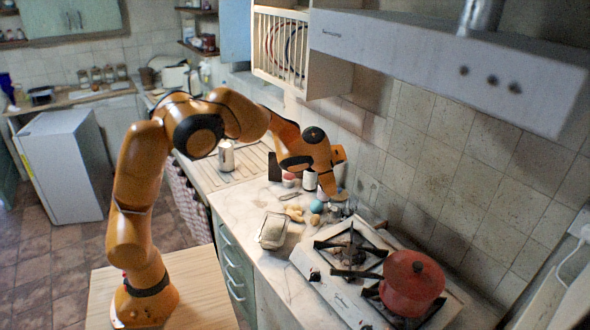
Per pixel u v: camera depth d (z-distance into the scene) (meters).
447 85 0.505
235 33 2.094
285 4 1.421
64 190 2.163
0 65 2.268
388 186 1.290
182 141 0.615
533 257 0.843
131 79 2.966
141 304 0.825
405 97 1.098
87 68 2.728
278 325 1.224
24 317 1.610
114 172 3.034
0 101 2.385
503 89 0.429
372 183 1.366
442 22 0.702
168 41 3.096
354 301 0.914
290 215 1.314
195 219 1.884
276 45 1.361
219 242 1.689
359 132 1.348
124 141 0.629
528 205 0.824
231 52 2.147
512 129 0.813
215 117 0.665
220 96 0.702
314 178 1.477
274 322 1.257
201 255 1.110
